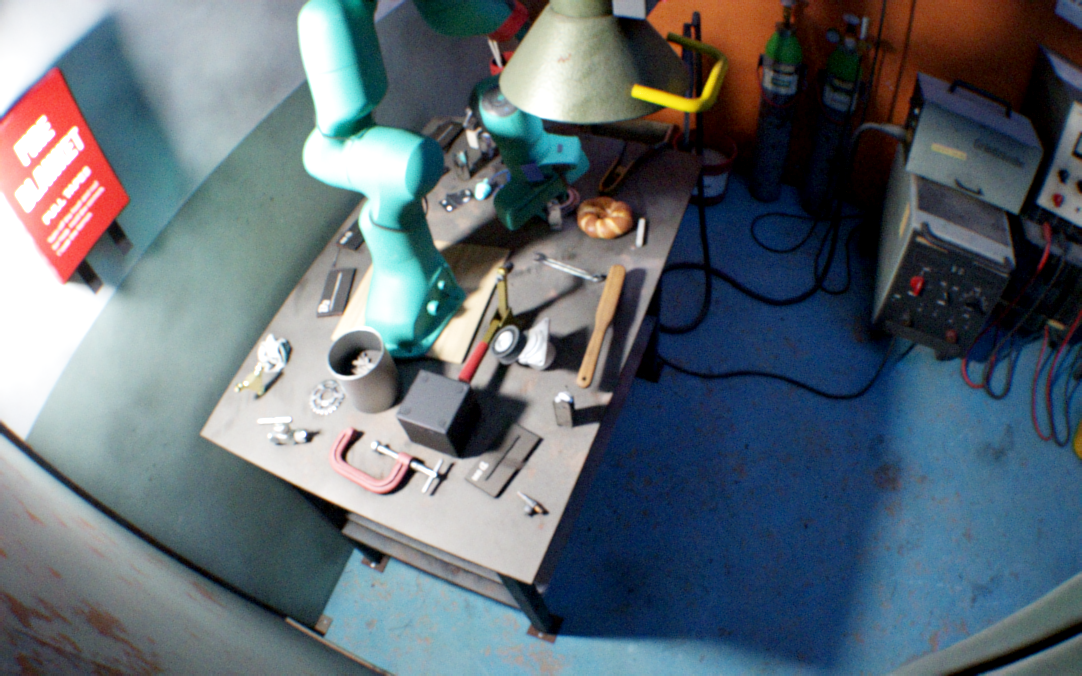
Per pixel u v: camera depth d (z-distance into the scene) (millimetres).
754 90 2181
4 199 524
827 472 1813
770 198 2419
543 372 1087
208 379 1106
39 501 416
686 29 1351
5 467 408
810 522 1737
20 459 562
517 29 880
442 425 946
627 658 1594
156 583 530
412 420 956
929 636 1478
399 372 1117
